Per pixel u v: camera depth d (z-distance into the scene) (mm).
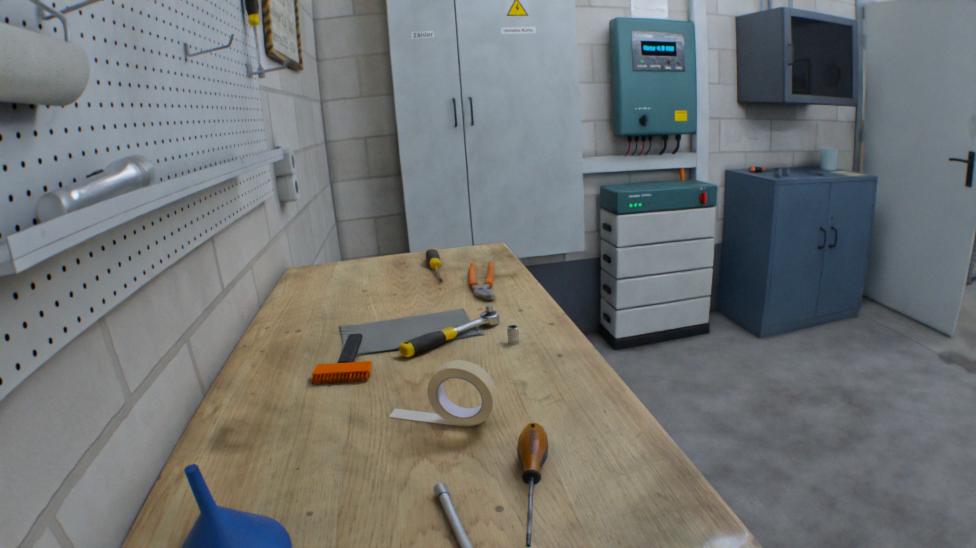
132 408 499
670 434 1947
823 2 2566
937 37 2111
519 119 2265
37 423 331
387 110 2353
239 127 956
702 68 2510
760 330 2636
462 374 590
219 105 838
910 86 2398
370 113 2342
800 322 2681
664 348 2662
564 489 496
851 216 2534
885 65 2548
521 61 2183
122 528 422
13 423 300
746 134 2741
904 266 2681
